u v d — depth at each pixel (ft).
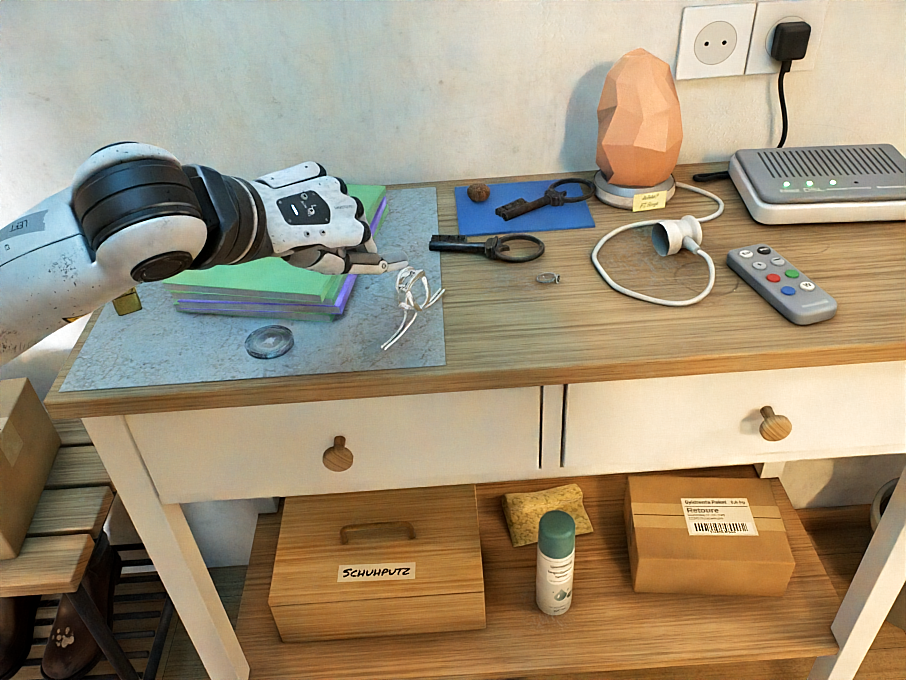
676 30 2.953
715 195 2.992
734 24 2.919
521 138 3.200
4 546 3.186
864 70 3.083
